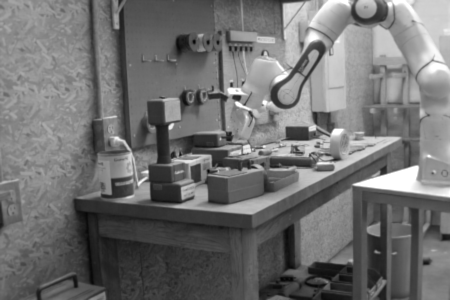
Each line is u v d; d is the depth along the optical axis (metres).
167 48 2.197
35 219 1.684
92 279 1.904
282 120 3.175
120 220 1.786
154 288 2.205
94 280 1.872
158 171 1.696
